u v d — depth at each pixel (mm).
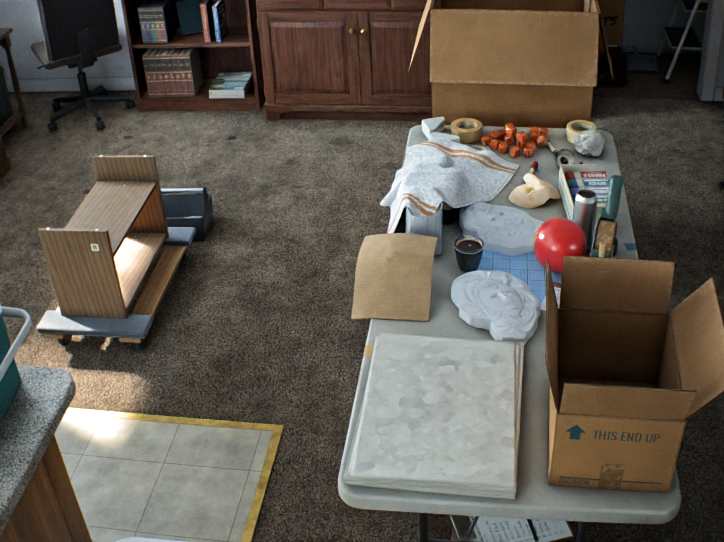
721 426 3106
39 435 1937
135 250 3913
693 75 5611
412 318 2489
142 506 2942
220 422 3257
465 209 2875
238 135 5165
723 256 3963
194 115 5422
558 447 1914
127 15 5186
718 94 5264
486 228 2770
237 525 2865
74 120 5474
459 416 2128
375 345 2358
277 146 5028
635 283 2089
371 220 4352
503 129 3348
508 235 2726
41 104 5714
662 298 2092
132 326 3517
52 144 5222
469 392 2194
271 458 3101
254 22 5177
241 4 5363
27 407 2013
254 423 3246
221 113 5427
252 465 3080
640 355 2183
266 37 5004
